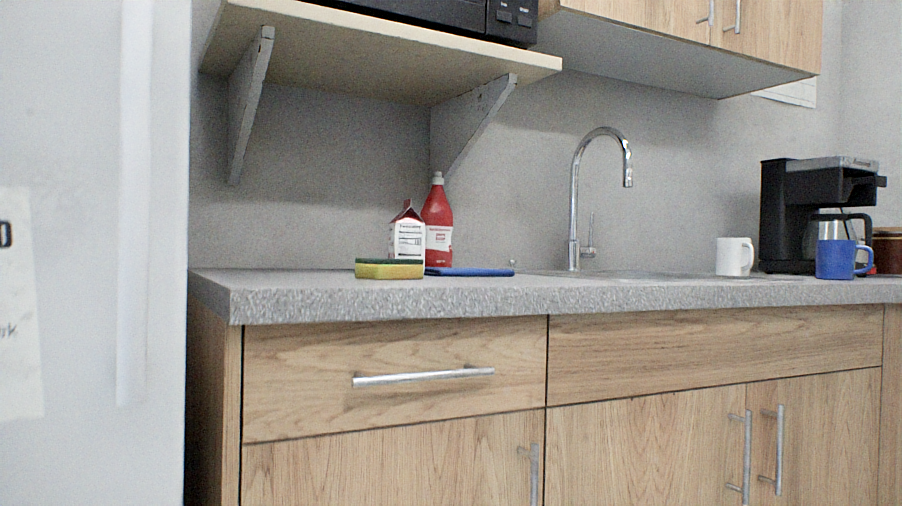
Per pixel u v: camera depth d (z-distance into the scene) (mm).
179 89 544
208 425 806
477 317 846
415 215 1042
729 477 1109
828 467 1257
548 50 1493
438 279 971
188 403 1062
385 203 1401
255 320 665
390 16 989
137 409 535
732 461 1112
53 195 501
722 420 1096
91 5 510
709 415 1079
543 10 1268
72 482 513
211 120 1219
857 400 1301
